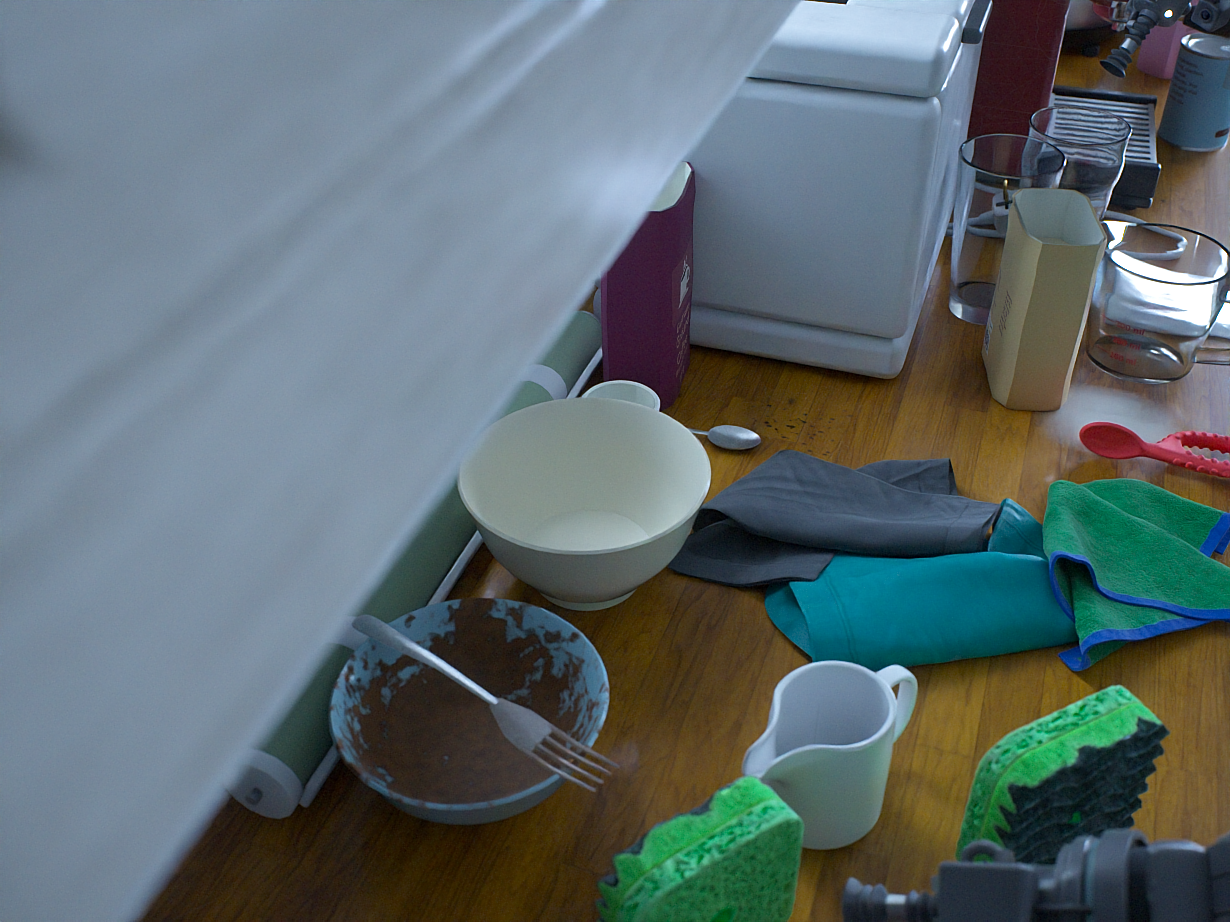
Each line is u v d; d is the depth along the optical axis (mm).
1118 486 916
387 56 188
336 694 710
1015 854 640
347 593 203
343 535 197
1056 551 822
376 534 208
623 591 811
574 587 790
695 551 885
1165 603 830
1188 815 713
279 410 172
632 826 712
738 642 824
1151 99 1397
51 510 136
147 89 134
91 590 142
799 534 863
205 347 157
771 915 636
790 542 870
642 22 284
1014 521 879
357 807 724
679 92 323
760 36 395
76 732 144
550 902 675
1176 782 731
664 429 869
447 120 208
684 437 855
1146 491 913
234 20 146
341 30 173
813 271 1003
